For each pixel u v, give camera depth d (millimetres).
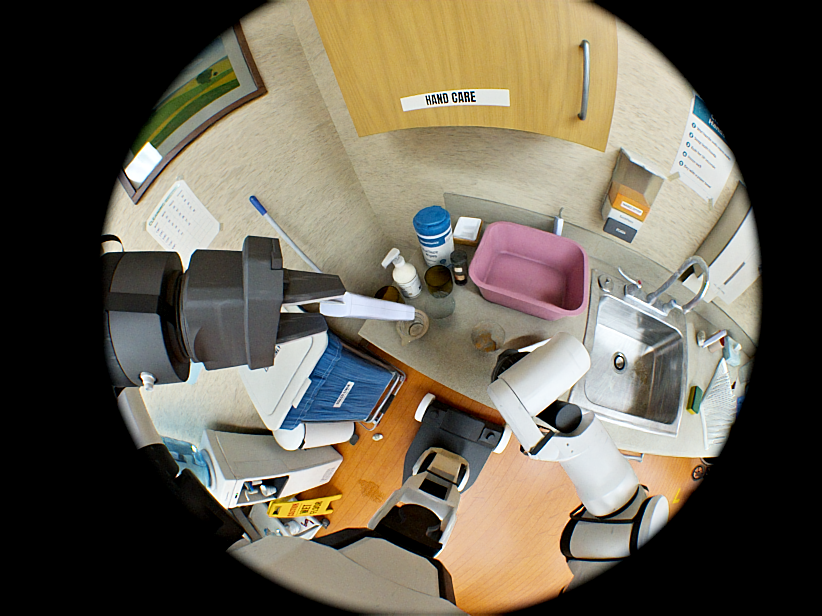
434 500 312
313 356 553
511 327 521
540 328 500
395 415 1213
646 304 417
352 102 253
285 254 738
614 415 308
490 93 169
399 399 1273
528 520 588
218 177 345
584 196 452
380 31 110
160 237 205
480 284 481
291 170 600
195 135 172
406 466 877
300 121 508
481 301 582
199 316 56
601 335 579
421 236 549
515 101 165
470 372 480
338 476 967
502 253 658
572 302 459
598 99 98
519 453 916
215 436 374
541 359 187
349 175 871
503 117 194
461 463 544
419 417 1038
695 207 169
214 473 220
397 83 199
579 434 126
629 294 454
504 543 501
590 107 114
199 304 54
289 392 494
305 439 718
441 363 508
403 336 508
